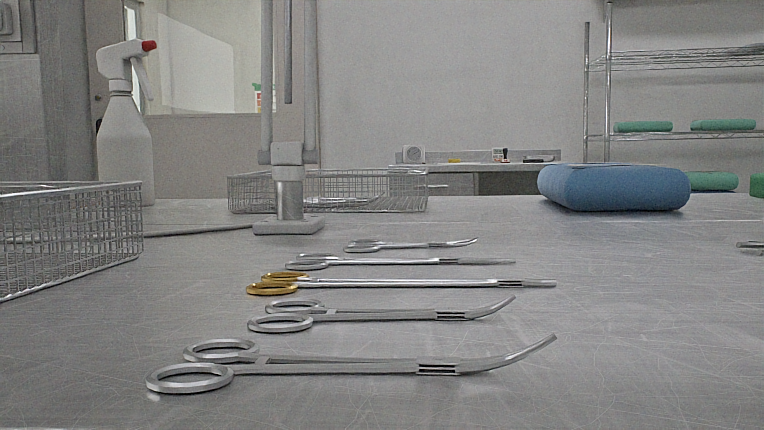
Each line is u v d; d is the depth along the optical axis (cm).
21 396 24.5
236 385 25.1
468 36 381.3
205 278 46.1
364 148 392.4
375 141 391.6
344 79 389.8
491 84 382.6
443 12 381.4
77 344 30.9
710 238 61.2
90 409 23.1
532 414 21.9
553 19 376.3
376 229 72.2
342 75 389.7
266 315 34.0
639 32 372.8
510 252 55.1
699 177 333.6
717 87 371.8
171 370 26.1
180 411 22.7
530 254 53.9
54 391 24.9
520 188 372.4
